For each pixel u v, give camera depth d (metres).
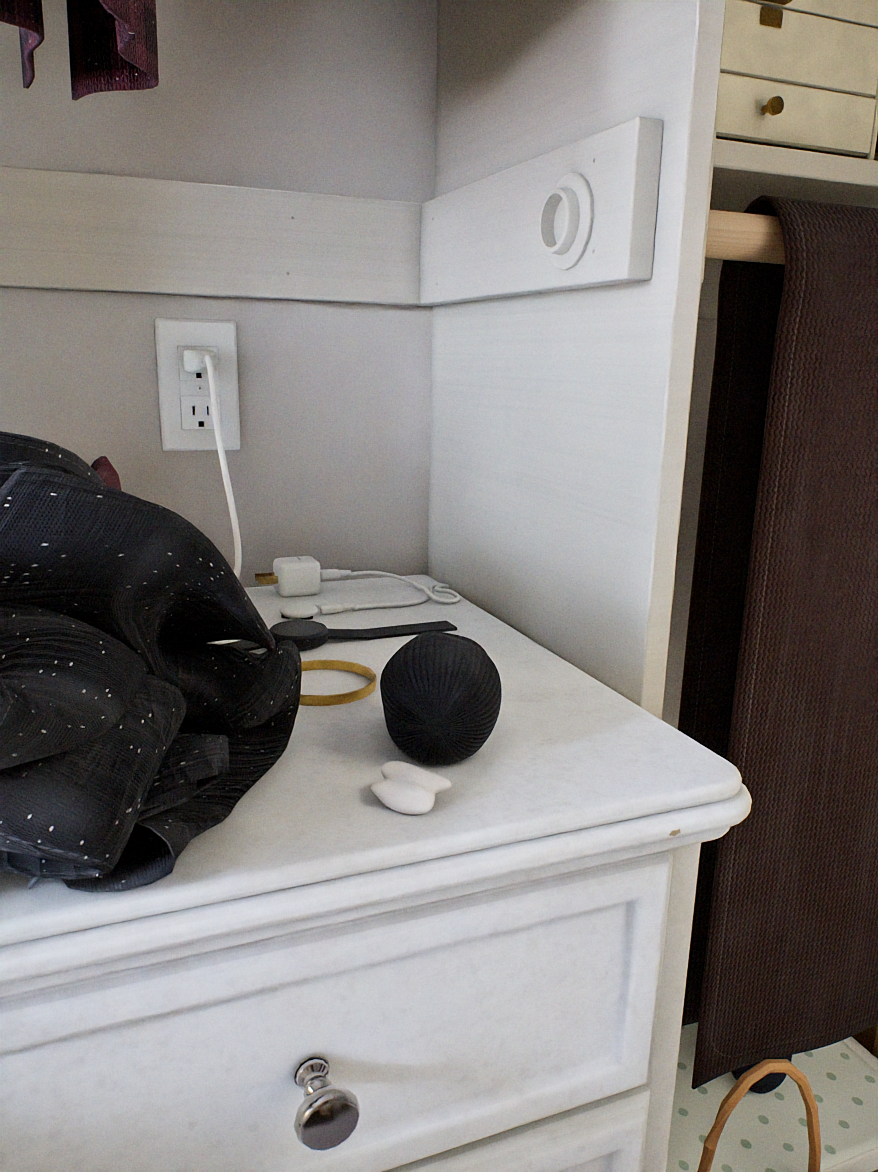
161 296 0.777
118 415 0.788
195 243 0.760
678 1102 0.932
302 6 0.763
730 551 0.750
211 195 0.755
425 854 0.381
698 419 1.021
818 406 0.666
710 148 0.512
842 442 0.683
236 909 0.350
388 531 0.911
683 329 0.535
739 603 0.768
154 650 0.385
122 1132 0.374
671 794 0.429
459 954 0.418
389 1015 0.411
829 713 0.750
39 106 0.710
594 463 0.622
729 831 0.740
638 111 0.545
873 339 0.669
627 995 0.463
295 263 0.795
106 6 0.421
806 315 0.640
